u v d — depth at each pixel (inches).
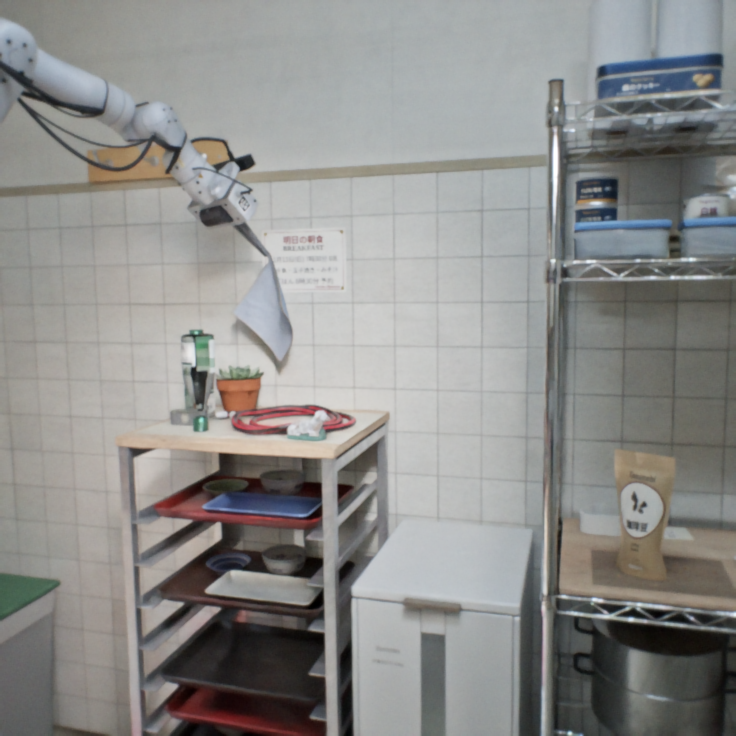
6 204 75.30
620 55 50.66
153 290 71.50
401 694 50.69
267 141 66.51
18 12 72.47
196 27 67.29
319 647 63.63
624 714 50.56
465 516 64.99
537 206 60.43
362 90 63.54
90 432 75.36
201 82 67.73
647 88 43.73
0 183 75.24
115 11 69.45
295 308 67.47
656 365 59.12
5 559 80.32
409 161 63.04
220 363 70.27
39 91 43.60
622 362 59.84
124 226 71.65
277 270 67.51
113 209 71.80
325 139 64.95
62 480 77.01
